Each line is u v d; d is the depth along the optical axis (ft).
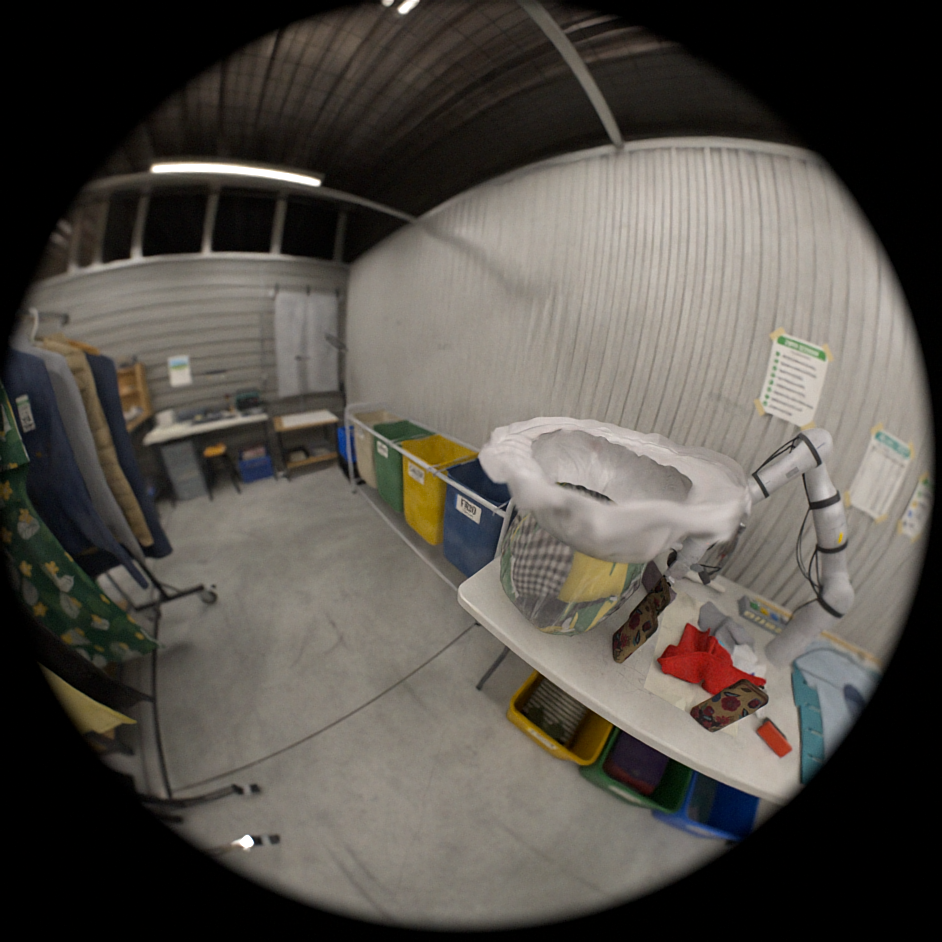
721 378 1.881
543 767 1.739
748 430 1.740
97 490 0.967
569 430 2.017
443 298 4.635
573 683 1.251
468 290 4.156
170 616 2.330
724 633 1.274
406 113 2.639
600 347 2.864
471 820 1.139
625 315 2.498
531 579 1.546
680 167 1.179
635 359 2.571
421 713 2.412
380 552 5.263
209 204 3.178
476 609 1.841
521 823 1.077
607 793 1.248
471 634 3.706
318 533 5.454
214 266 4.399
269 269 5.760
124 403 3.632
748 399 1.696
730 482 0.976
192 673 1.769
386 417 6.936
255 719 1.682
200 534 4.320
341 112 2.255
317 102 1.743
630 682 1.192
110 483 1.216
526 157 2.625
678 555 1.765
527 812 1.203
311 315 7.402
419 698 2.612
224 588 3.360
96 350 0.897
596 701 1.111
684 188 1.307
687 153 0.993
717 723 0.636
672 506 0.705
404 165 4.589
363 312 7.458
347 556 4.976
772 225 0.796
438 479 3.990
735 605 1.620
